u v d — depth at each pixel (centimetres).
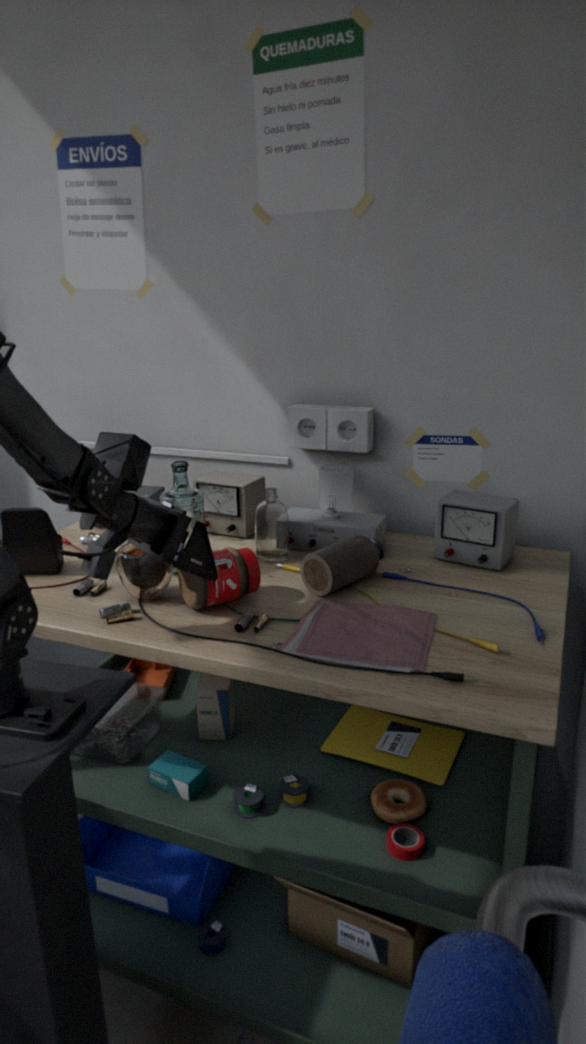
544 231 116.1
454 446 132.3
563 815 146.4
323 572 107.9
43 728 73.6
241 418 148.0
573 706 138.5
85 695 81.4
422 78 116.4
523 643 94.3
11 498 180.3
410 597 109.0
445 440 132.6
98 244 148.7
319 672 87.9
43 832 80.2
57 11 137.2
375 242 127.0
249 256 136.9
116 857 148.6
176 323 147.3
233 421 148.9
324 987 120.4
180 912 132.7
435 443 133.5
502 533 115.7
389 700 83.0
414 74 116.7
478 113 114.8
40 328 161.1
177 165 137.0
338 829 109.7
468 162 117.4
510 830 83.9
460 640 95.4
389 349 131.7
